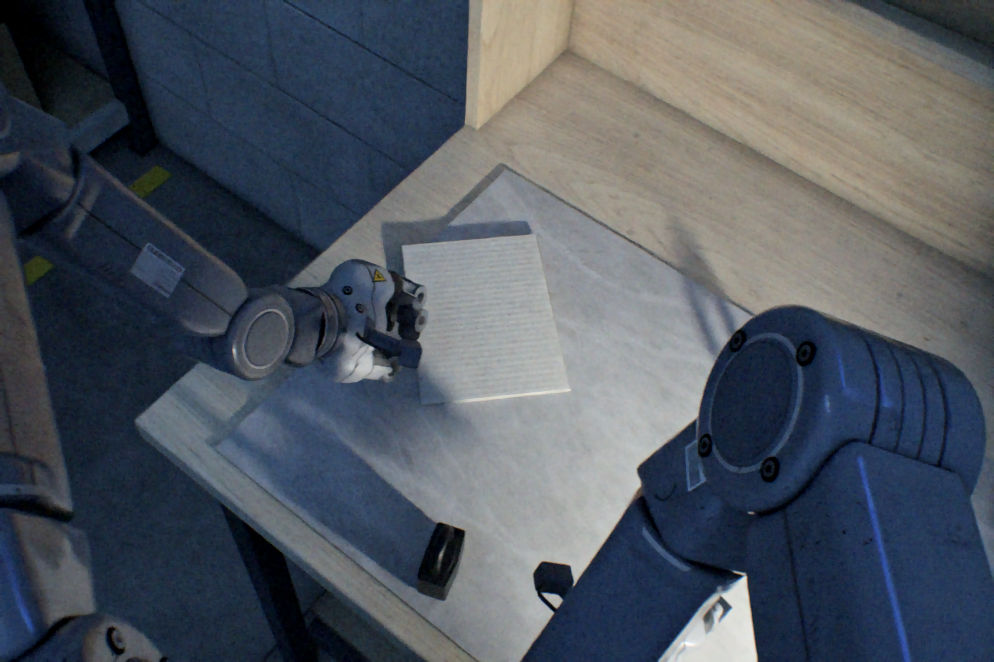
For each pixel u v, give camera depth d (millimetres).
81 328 2126
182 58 2065
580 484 983
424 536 948
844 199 1203
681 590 526
